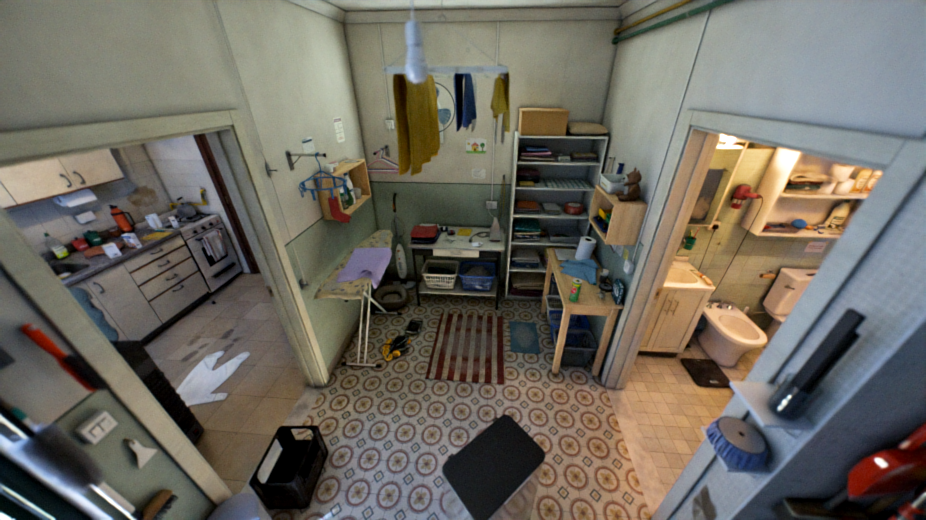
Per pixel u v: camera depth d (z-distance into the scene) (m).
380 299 3.474
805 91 0.999
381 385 2.610
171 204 3.662
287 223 2.054
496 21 2.595
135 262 2.861
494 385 2.611
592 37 2.598
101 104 1.055
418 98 1.645
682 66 1.676
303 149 2.195
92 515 1.128
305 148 2.216
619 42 2.565
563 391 2.559
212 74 1.467
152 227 3.326
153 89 1.215
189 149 3.365
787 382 1.023
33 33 0.890
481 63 2.755
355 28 2.697
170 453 1.322
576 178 3.179
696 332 3.166
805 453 0.985
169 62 1.270
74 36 0.978
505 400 2.486
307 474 1.972
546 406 2.439
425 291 3.511
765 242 2.657
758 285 2.872
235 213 3.722
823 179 2.164
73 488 0.941
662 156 1.845
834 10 0.918
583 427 2.289
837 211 2.400
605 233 2.274
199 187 3.585
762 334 2.600
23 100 0.877
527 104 2.890
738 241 2.672
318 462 2.001
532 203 3.209
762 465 1.084
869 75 0.826
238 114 1.607
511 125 2.992
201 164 3.441
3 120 0.842
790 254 2.694
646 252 1.962
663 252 1.926
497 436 1.426
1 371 0.855
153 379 1.892
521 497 1.359
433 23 2.636
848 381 0.849
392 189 3.414
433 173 3.288
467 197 3.392
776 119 1.100
